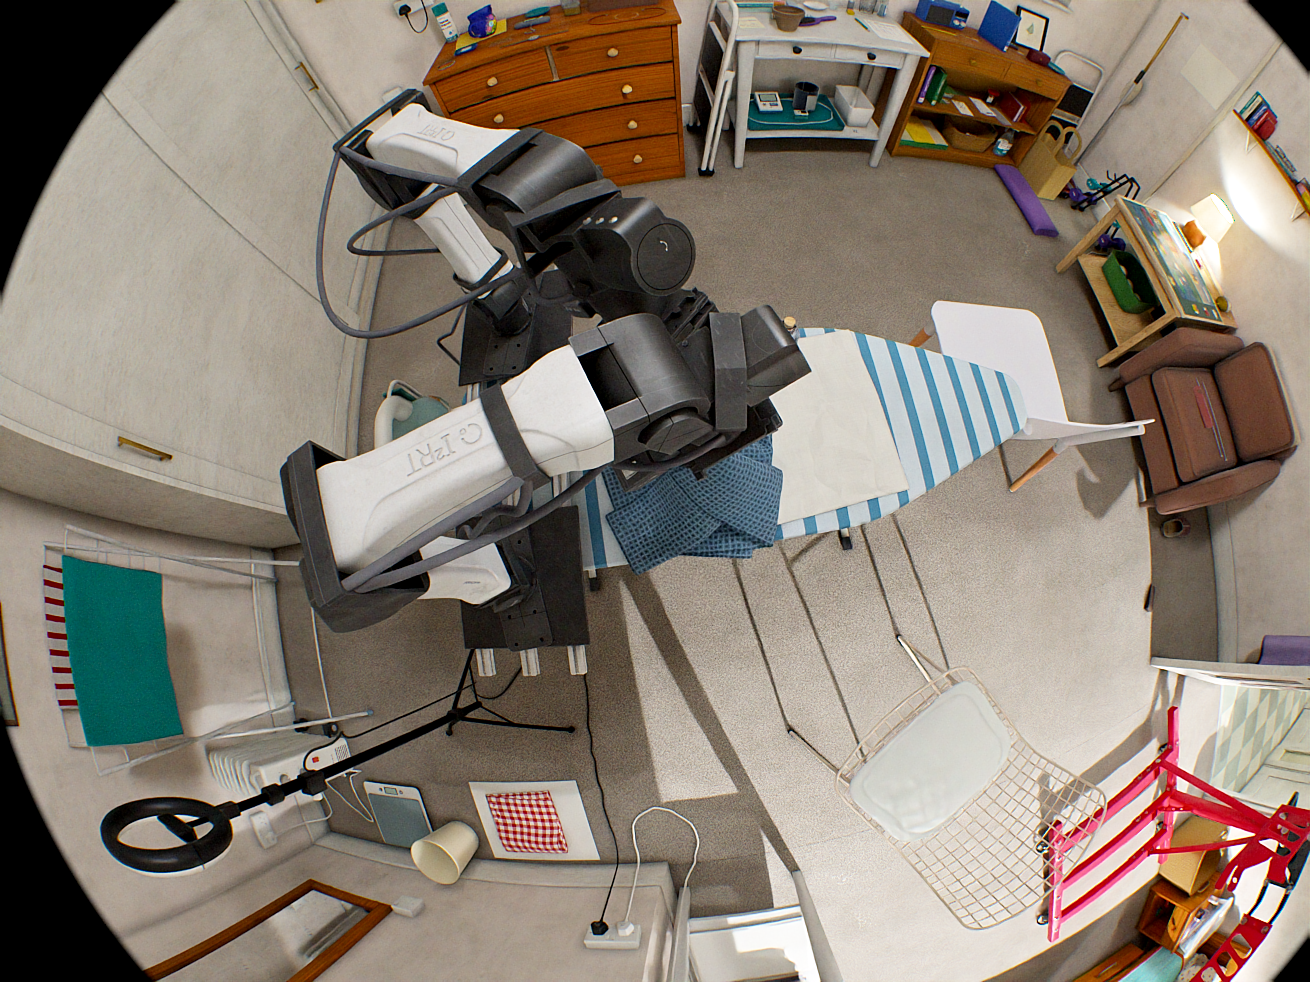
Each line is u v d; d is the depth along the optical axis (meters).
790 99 1.674
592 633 1.510
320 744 1.206
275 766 0.919
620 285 0.317
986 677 1.481
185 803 0.262
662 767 1.438
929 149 1.800
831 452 0.720
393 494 0.230
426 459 0.236
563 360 0.264
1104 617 1.508
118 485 0.499
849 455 0.719
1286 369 0.888
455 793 1.401
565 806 1.402
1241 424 1.106
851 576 1.542
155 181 0.340
